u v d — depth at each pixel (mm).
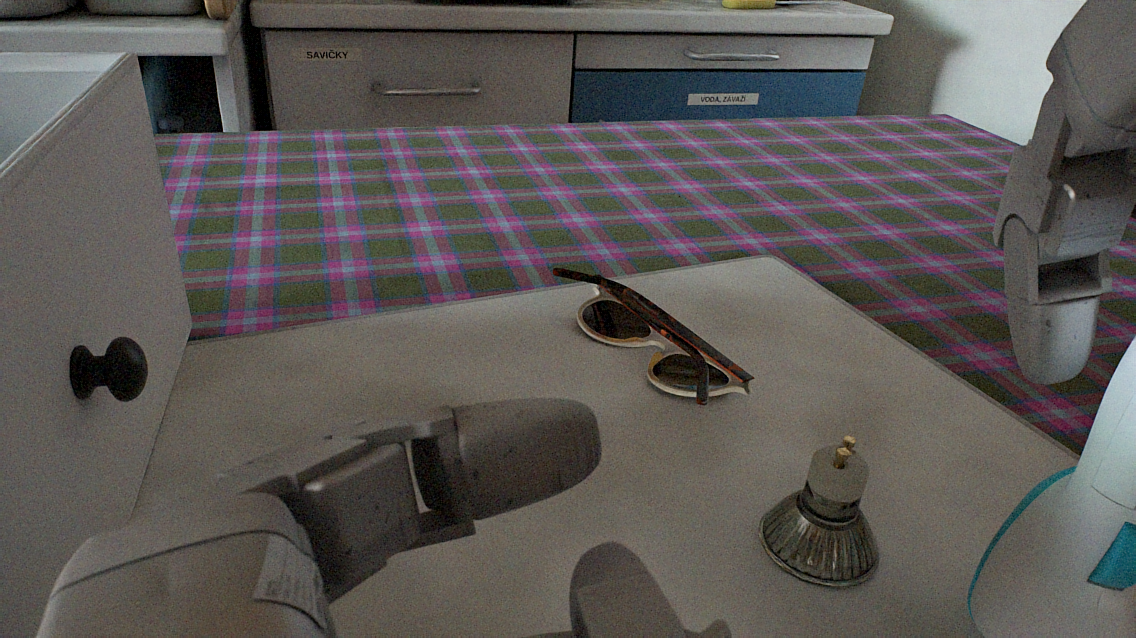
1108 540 250
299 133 823
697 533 353
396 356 463
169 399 416
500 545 340
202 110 1105
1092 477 254
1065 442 432
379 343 474
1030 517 287
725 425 423
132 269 369
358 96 1051
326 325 489
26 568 241
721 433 417
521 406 178
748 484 383
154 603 98
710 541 349
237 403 416
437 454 174
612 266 591
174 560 107
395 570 325
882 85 1429
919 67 1334
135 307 369
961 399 456
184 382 430
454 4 1018
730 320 522
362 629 300
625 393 443
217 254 573
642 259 604
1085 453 261
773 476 389
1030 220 246
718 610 317
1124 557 245
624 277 568
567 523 354
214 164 731
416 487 369
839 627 313
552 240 626
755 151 854
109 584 103
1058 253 242
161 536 115
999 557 294
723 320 521
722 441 411
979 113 1215
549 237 630
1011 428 434
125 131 373
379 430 168
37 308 263
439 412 175
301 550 119
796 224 682
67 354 285
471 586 320
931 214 720
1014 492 388
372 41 1021
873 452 410
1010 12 1145
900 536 358
